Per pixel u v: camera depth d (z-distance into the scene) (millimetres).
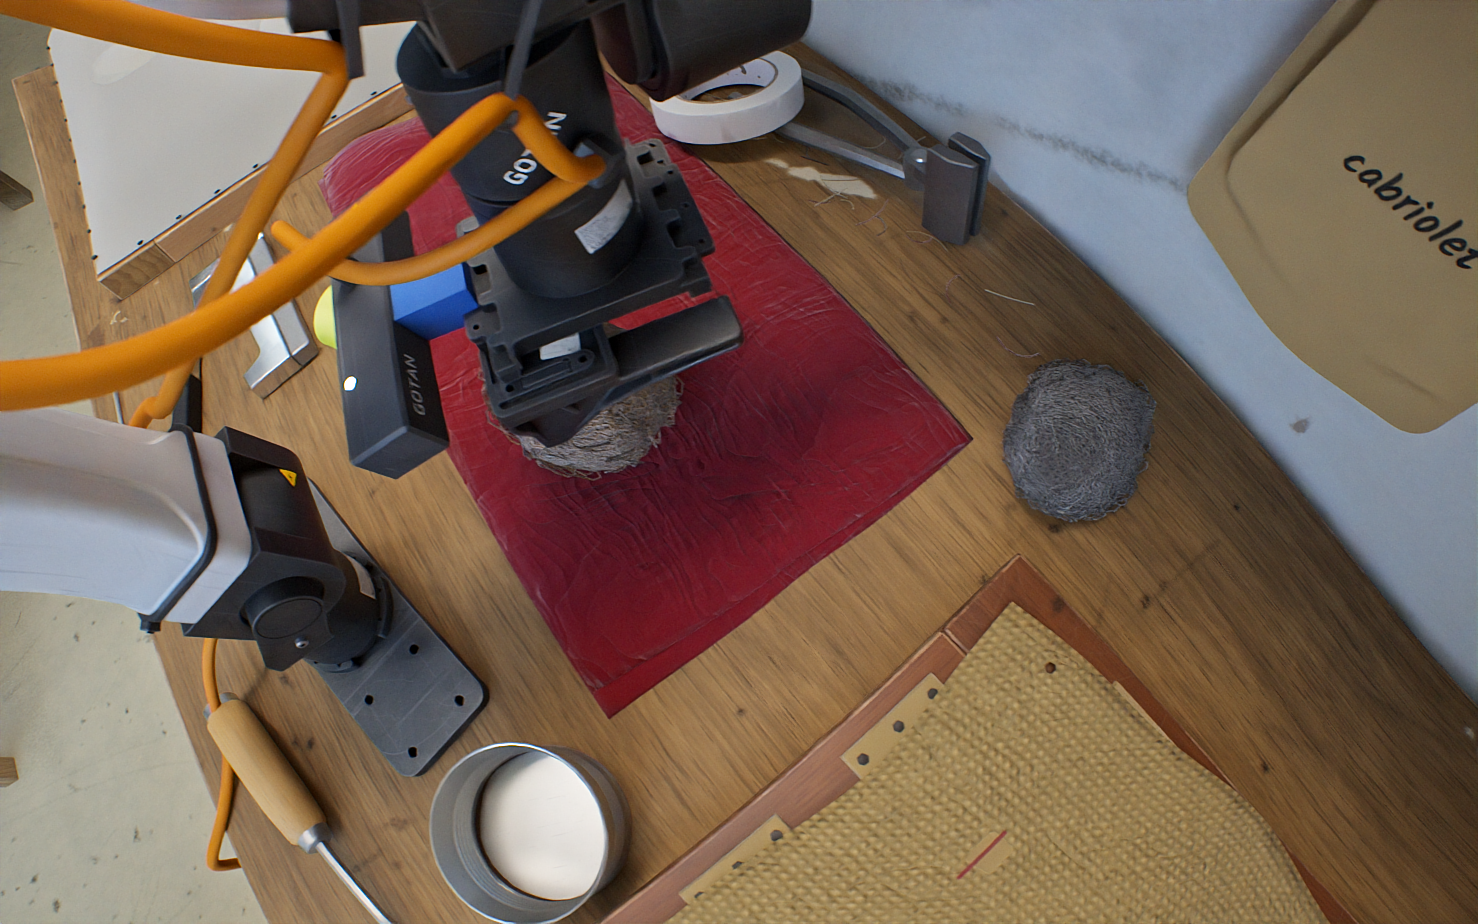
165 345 84
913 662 343
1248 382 429
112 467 183
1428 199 215
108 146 444
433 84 160
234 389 435
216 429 422
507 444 415
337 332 247
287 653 282
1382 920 307
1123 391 383
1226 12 284
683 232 270
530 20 131
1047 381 397
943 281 465
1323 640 372
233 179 474
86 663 1149
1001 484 411
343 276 198
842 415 420
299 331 432
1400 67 198
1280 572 389
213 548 213
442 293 248
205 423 424
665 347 273
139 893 991
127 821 1037
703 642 375
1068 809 310
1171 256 427
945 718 328
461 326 266
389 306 243
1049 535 399
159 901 988
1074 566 392
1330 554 393
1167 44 326
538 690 365
